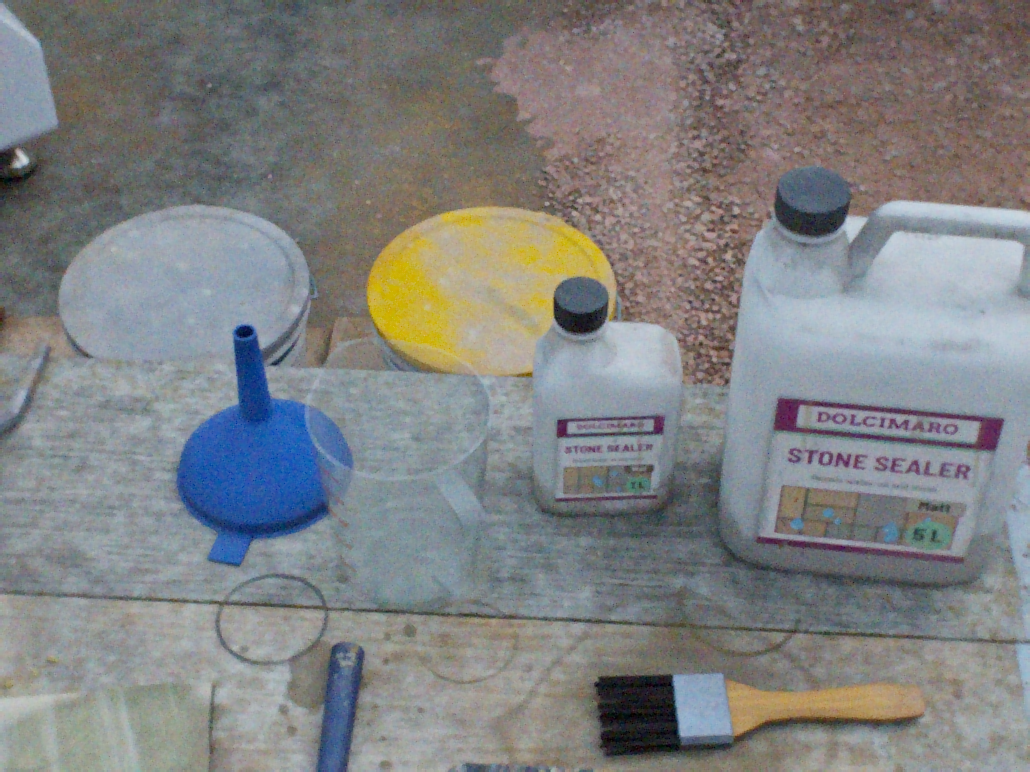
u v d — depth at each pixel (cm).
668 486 122.7
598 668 115.6
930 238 110.8
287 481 122.8
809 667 115.7
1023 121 289.2
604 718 112.6
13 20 258.3
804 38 305.5
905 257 109.4
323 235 269.5
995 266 109.2
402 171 280.1
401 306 204.8
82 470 127.5
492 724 112.7
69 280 207.4
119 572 121.1
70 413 131.4
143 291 206.6
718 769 110.4
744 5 312.6
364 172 279.9
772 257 106.6
